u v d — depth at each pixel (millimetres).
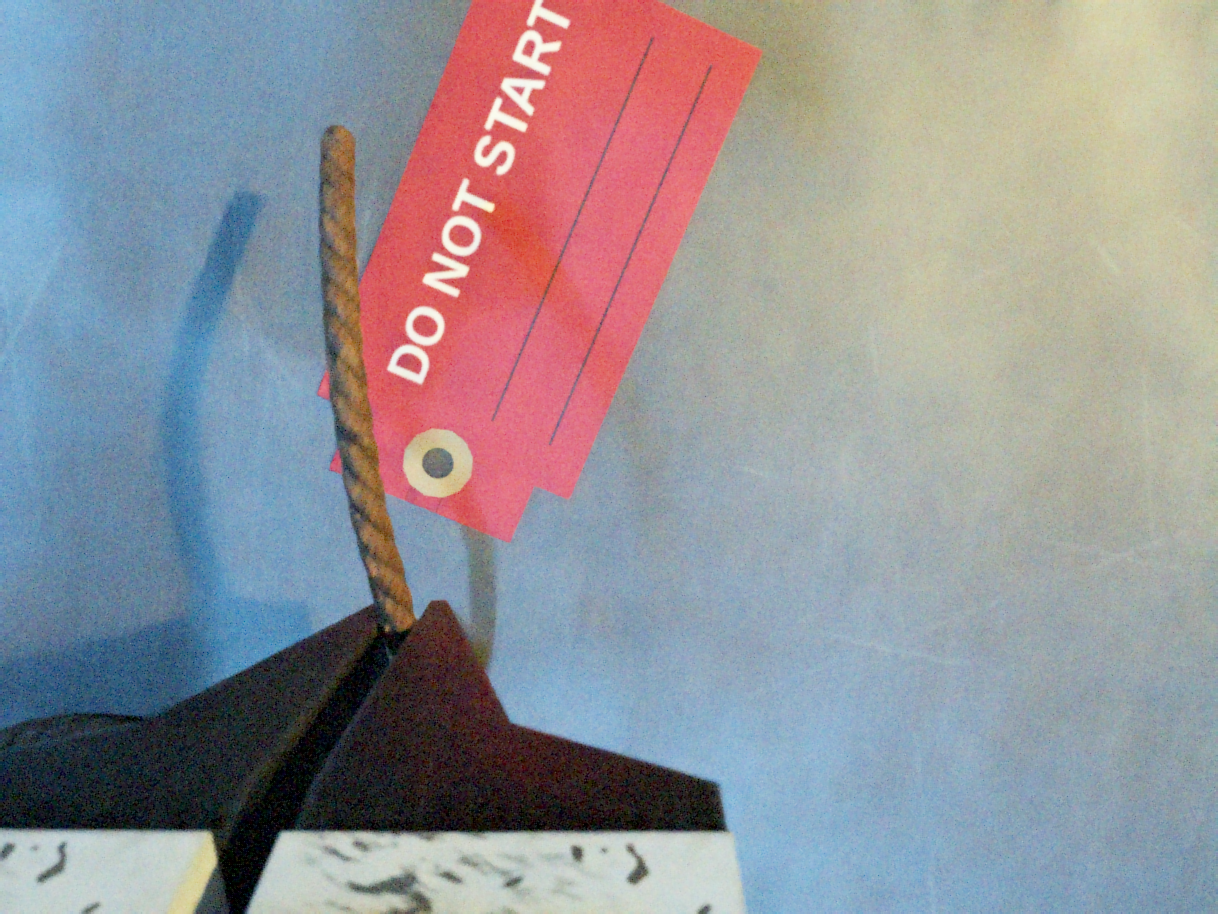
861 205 165
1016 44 162
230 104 157
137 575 168
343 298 120
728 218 164
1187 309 170
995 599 177
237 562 168
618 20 157
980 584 176
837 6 160
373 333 163
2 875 70
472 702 99
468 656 113
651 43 158
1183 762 183
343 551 169
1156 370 172
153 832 74
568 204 161
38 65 155
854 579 175
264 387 164
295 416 165
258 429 165
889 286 167
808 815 181
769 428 170
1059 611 177
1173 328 171
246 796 81
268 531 168
